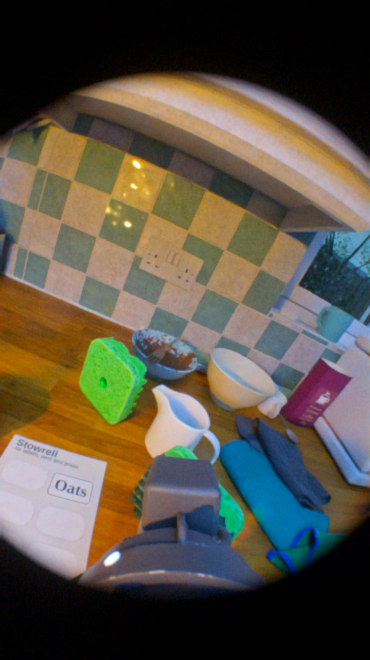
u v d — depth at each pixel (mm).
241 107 227
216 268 584
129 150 481
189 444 300
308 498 331
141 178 505
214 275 589
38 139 468
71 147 478
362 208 263
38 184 512
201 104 228
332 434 529
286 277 584
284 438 461
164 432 303
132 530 228
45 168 497
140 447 330
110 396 331
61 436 290
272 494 312
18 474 224
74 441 292
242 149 252
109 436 324
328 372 517
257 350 673
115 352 320
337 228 318
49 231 558
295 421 571
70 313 580
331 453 507
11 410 286
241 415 515
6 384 316
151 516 85
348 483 447
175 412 357
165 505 86
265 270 581
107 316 645
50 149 479
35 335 443
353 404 505
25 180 507
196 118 236
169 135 412
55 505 216
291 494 312
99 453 294
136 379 304
